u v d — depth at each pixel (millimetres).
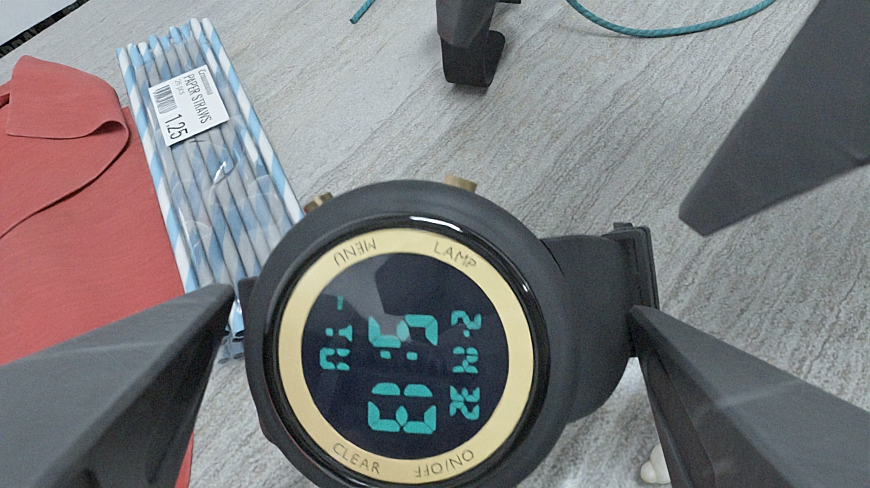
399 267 76
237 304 207
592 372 81
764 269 209
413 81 286
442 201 74
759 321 199
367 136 269
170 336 75
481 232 74
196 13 340
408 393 76
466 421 76
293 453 79
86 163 277
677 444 79
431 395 76
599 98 266
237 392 206
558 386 74
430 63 292
